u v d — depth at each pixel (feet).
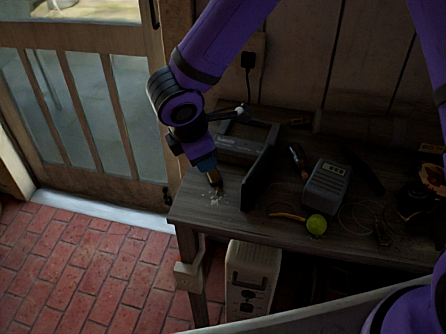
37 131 5.207
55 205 5.956
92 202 5.987
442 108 0.976
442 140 2.649
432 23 0.947
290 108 3.428
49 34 3.799
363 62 2.898
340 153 2.993
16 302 4.750
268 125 3.037
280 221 2.525
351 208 2.593
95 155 5.191
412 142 2.708
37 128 5.155
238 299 3.459
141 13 3.378
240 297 3.414
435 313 1.029
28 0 3.588
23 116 5.034
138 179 5.353
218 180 2.732
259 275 3.007
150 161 5.061
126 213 5.830
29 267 5.145
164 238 5.519
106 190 5.778
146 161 5.082
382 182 2.764
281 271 5.123
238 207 2.615
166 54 3.226
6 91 4.646
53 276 5.053
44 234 5.559
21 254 5.295
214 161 2.250
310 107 3.362
